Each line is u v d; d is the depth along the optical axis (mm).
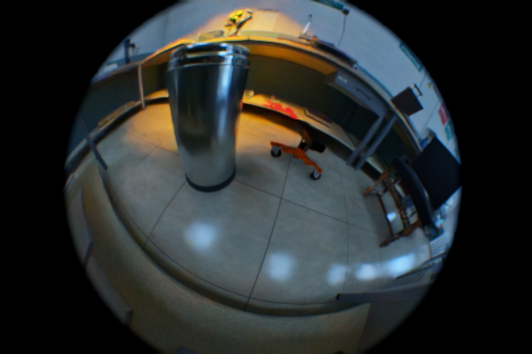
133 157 452
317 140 506
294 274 343
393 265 347
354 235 496
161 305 75
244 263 342
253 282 303
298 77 1046
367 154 787
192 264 288
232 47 121
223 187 501
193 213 404
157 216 340
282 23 415
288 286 309
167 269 237
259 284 302
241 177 569
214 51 112
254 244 394
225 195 490
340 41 373
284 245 413
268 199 529
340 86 558
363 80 368
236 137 393
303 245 425
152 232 294
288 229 459
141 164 448
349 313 112
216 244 360
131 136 559
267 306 247
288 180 630
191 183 450
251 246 387
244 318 119
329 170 803
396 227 632
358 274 341
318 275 345
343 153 1125
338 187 709
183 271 259
